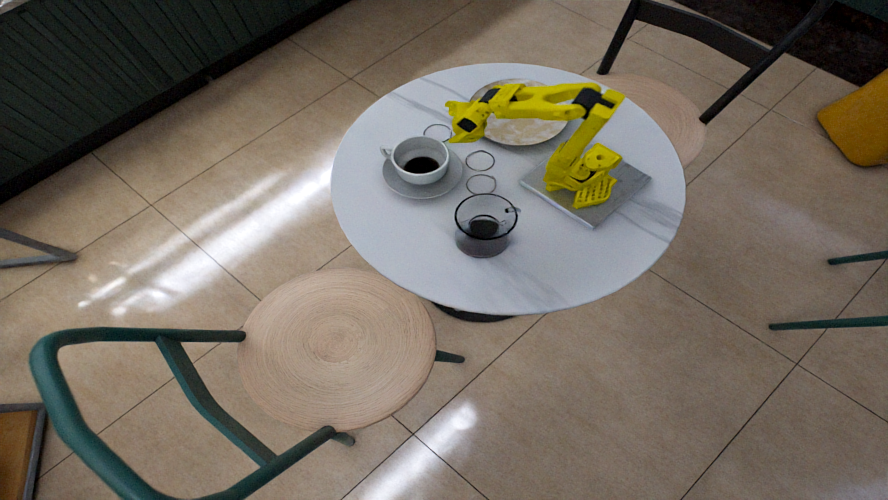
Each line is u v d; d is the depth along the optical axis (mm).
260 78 1839
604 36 1892
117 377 1380
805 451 1262
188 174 1664
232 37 1720
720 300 1437
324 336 965
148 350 1411
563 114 569
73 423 505
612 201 774
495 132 839
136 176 1665
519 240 764
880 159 1568
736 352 1372
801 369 1349
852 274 1462
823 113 1668
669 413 1308
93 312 1463
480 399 1334
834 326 1204
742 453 1263
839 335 1386
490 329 1415
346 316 981
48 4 1256
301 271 1504
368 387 920
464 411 1322
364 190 809
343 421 895
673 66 1820
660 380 1345
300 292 1003
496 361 1376
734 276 1467
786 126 1695
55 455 1297
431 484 1249
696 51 1849
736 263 1485
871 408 1303
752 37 1874
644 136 842
